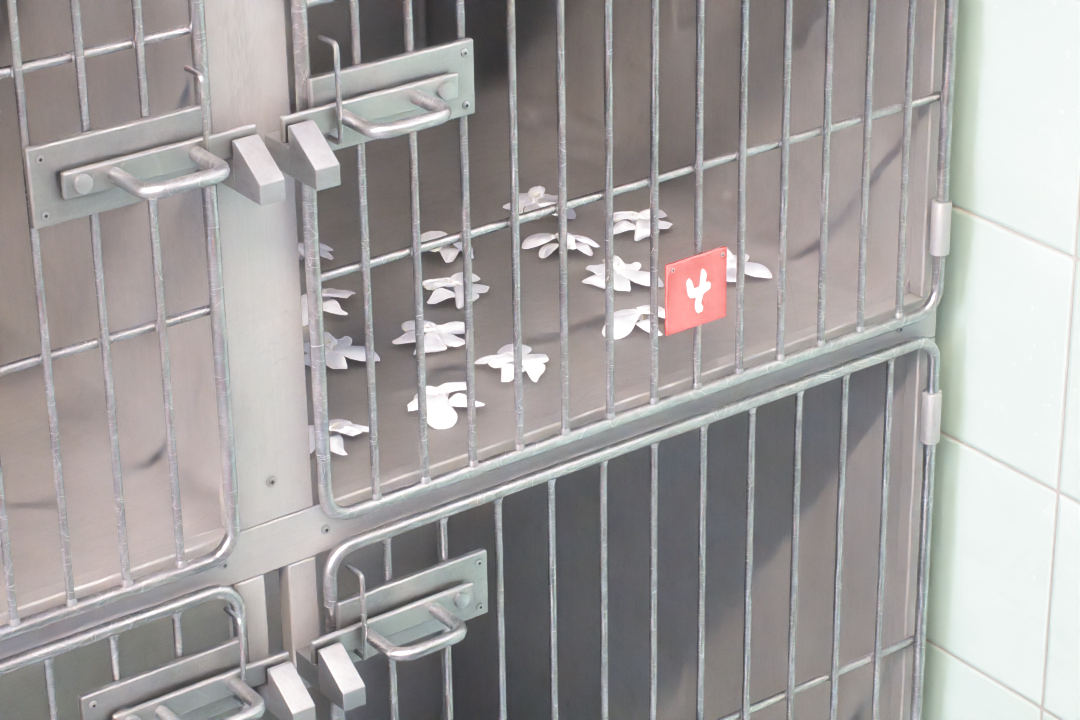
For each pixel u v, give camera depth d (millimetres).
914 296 2199
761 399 2106
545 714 2857
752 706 2235
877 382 2274
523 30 2557
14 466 1972
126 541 1800
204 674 1868
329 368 2109
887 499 2235
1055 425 2179
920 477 2269
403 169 2476
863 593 2365
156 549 1861
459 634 1923
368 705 2955
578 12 2478
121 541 1799
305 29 1745
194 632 2781
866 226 2112
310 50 2625
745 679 2209
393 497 1921
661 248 2307
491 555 2860
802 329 2160
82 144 1672
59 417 2038
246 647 1882
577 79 2507
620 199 2405
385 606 1944
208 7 1713
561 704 2825
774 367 2102
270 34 1747
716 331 2159
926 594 2303
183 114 1707
